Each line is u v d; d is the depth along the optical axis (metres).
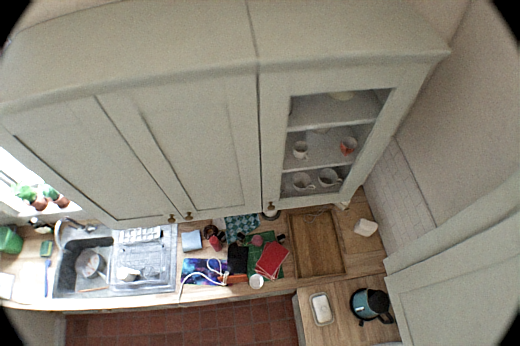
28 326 1.658
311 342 1.317
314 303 1.379
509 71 0.635
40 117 0.521
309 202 1.135
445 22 0.788
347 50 0.473
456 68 0.856
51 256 1.563
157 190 0.870
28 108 0.487
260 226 1.661
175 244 1.605
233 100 0.573
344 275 1.495
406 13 0.559
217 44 0.488
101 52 0.494
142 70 0.454
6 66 0.508
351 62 0.507
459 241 0.588
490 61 0.701
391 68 0.547
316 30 0.510
